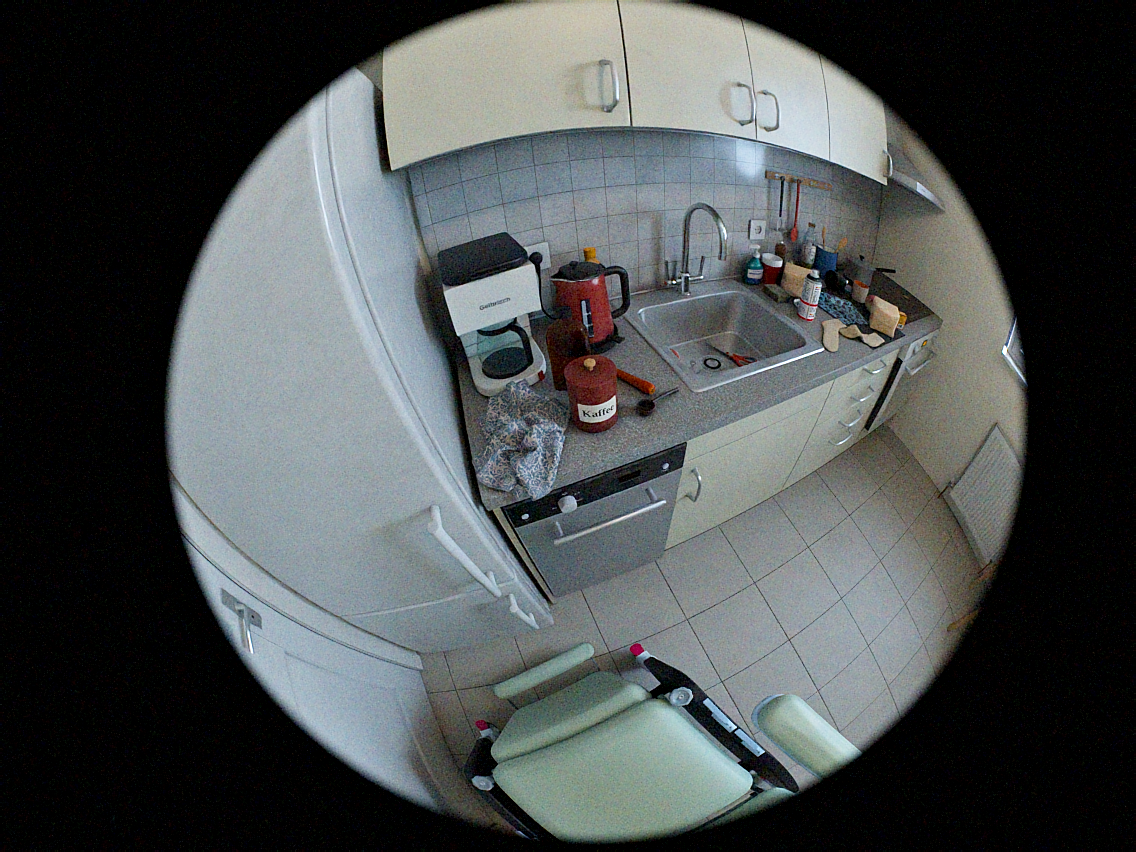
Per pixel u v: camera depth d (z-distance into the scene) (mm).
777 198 1100
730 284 1254
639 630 1257
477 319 722
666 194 986
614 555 1166
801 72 428
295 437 357
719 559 1443
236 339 233
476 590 828
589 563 1139
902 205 1090
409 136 407
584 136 774
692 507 1166
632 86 466
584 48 368
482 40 290
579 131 758
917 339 1097
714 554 1462
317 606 694
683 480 1008
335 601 651
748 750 506
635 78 451
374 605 718
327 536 496
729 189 1027
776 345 1133
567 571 1124
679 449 859
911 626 930
